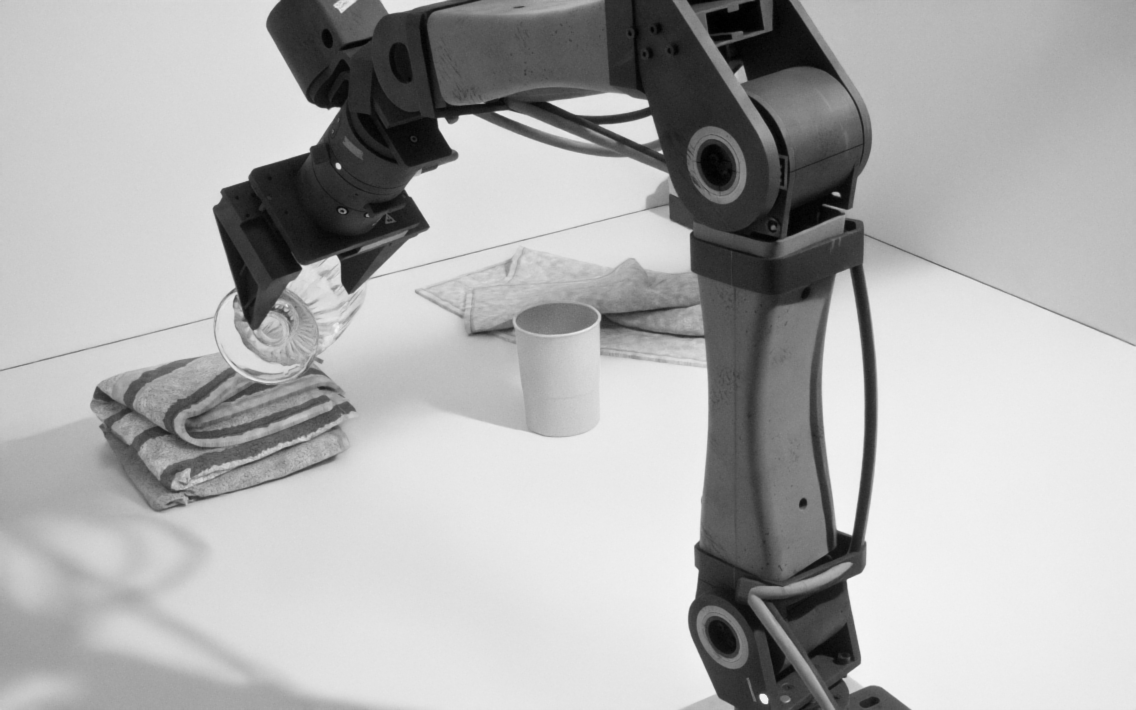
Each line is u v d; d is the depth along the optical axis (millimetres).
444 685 1015
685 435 1319
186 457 1245
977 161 1555
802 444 804
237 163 1571
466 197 1722
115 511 1249
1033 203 1502
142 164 1521
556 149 1762
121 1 1458
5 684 1041
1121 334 1447
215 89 1533
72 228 1507
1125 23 1352
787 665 827
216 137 1551
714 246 750
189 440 1248
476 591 1115
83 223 1511
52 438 1376
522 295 1594
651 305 1504
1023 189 1509
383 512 1225
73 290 1528
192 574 1156
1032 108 1472
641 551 1153
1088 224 1448
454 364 1476
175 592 1134
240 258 1055
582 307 1340
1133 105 1367
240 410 1296
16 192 1468
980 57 1514
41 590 1146
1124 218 1409
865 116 739
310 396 1321
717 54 703
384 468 1292
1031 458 1251
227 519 1228
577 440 1321
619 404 1380
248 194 1016
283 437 1282
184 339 1565
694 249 762
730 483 800
